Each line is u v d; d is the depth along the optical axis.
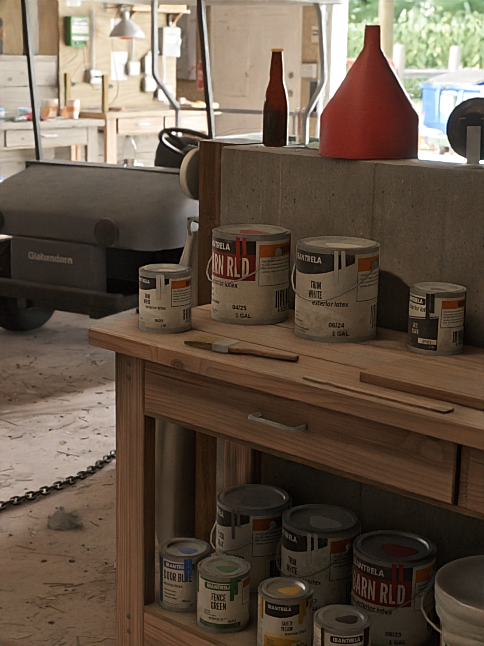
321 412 2.161
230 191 2.839
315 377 2.155
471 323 2.445
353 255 2.397
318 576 2.545
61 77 8.981
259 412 2.259
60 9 8.872
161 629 2.571
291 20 10.324
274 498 2.724
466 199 2.410
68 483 3.854
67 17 8.893
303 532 2.534
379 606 2.414
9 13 11.491
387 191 2.536
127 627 2.648
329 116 2.601
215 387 2.334
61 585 3.148
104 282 5.309
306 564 2.546
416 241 2.506
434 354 2.347
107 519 3.595
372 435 2.091
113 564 3.284
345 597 2.575
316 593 2.554
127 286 5.714
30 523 3.553
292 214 2.721
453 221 2.438
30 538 3.445
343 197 2.616
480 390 2.043
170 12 9.632
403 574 2.391
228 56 10.864
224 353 2.332
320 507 2.671
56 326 6.040
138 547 2.581
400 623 2.414
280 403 2.225
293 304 2.759
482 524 2.501
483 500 1.956
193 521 3.230
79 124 8.375
